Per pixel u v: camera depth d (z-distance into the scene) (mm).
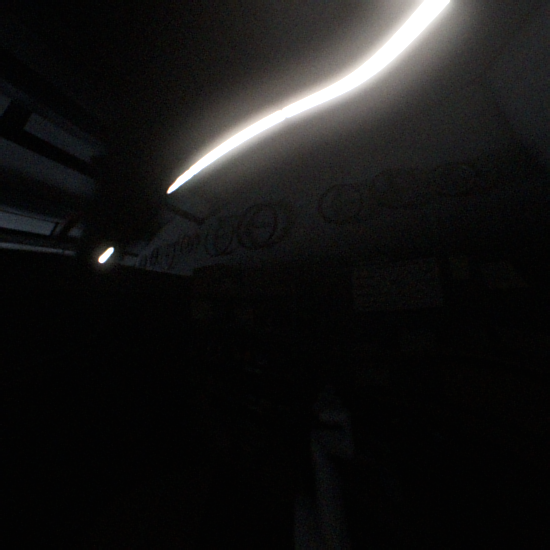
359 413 1040
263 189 2338
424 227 1264
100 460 1387
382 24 975
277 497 1057
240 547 998
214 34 58
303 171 2047
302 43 997
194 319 1879
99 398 1403
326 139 1887
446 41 1075
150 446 1456
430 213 1248
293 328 1252
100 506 1246
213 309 1863
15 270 1163
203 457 1418
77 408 1309
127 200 75
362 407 1179
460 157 1170
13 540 1219
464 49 1120
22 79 1138
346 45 1015
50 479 1263
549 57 1013
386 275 1368
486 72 1227
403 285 1280
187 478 1199
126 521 1092
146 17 52
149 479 1296
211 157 1510
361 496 621
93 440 1376
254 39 73
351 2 893
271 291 1412
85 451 1350
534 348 757
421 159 1335
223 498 1149
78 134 1290
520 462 819
